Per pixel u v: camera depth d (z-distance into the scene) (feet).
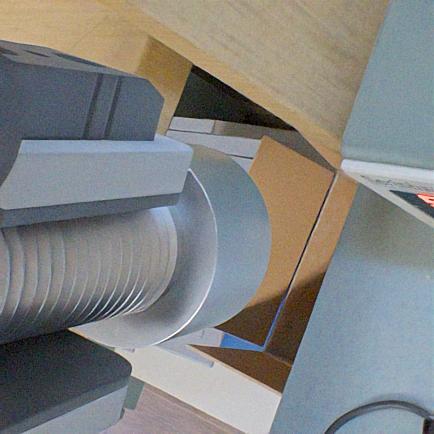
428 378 1.308
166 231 0.411
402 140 1.059
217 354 3.104
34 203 0.275
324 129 1.341
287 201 3.337
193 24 1.158
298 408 1.446
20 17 1.679
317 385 1.436
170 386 4.442
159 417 5.244
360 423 1.360
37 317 0.344
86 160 0.293
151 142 0.351
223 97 5.021
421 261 1.380
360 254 1.463
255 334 3.353
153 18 1.121
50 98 0.288
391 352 1.364
